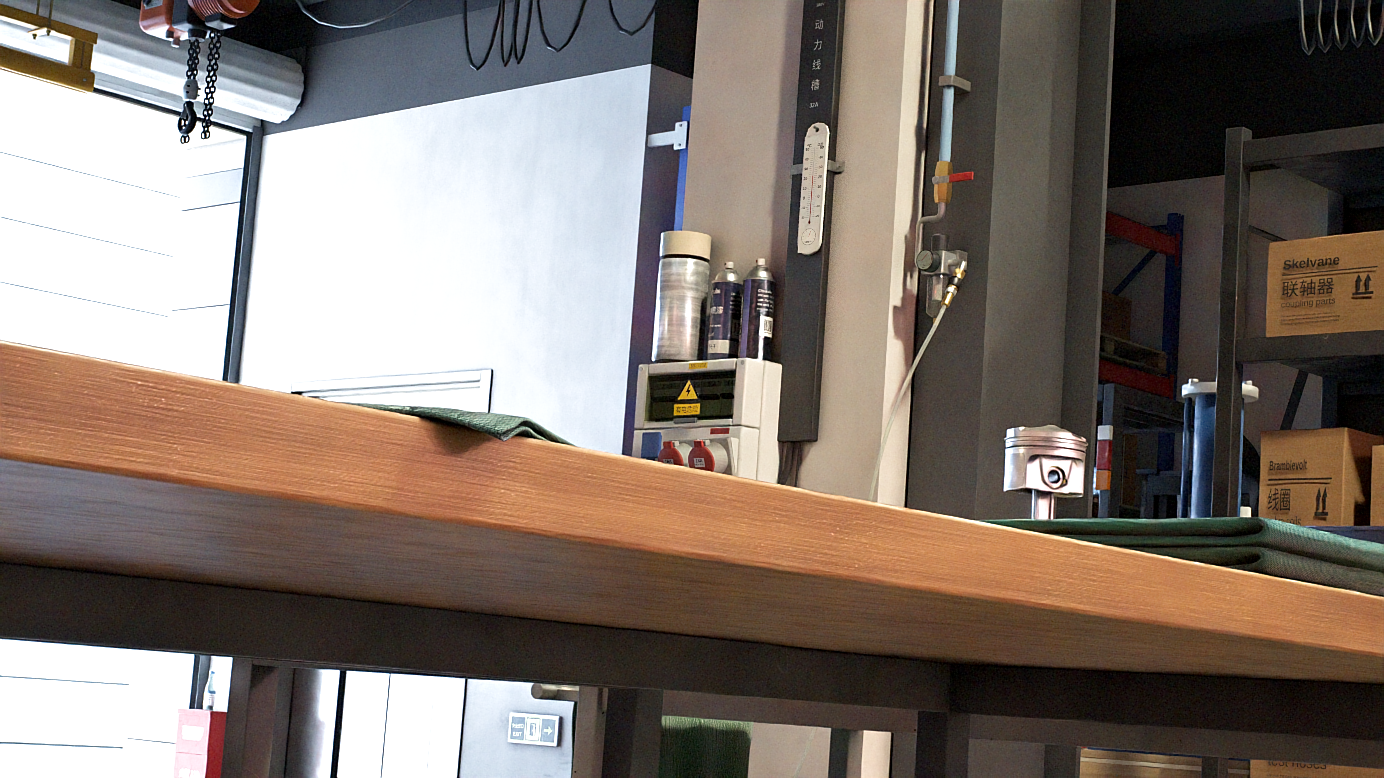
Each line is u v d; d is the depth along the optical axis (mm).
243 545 1165
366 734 12826
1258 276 12976
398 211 12968
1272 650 1526
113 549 1294
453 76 12824
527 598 1544
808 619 1559
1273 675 2021
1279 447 4729
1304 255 4758
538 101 12316
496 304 12294
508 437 920
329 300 13265
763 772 4461
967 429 4358
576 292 11893
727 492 1036
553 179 12142
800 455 4521
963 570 1167
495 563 1165
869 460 4403
